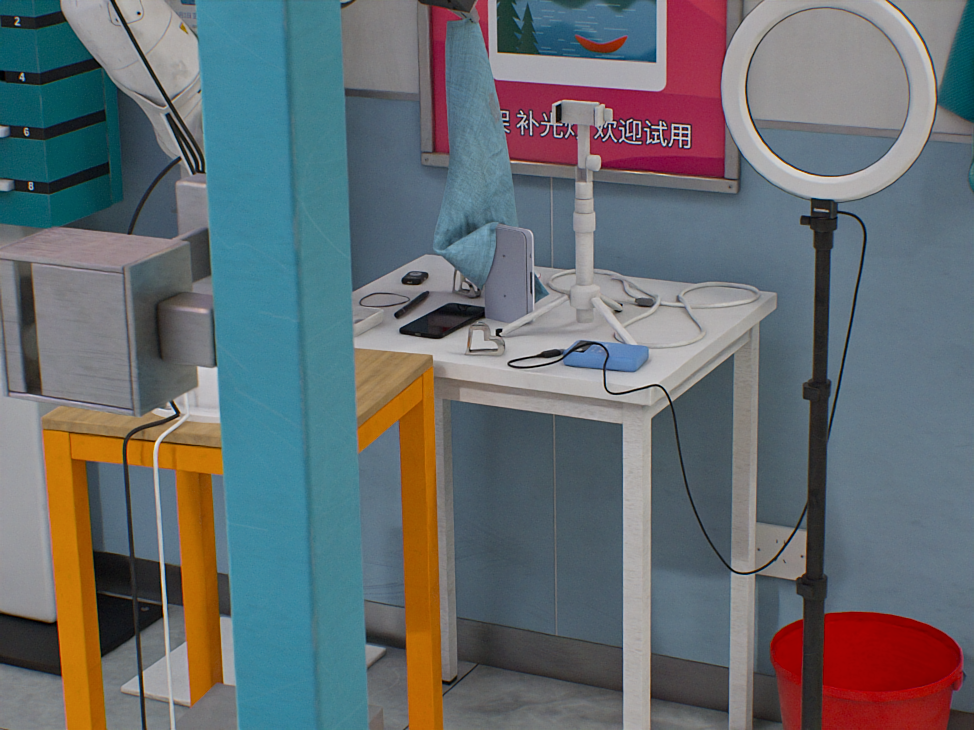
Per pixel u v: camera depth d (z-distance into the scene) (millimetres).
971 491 3445
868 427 3490
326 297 857
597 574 3782
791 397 3534
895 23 2563
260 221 838
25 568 4080
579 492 3753
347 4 3039
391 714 3762
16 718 3776
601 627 3808
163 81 2773
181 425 2858
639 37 3472
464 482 3848
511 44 3572
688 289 3455
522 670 3902
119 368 868
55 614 4094
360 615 912
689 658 3749
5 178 3778
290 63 815
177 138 2805
